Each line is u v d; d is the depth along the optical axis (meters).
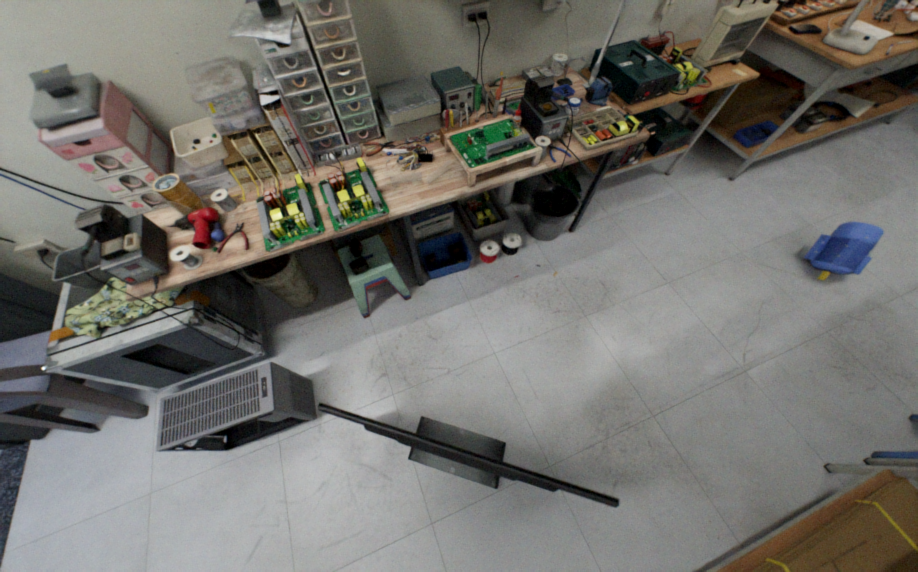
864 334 1.667
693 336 1.686
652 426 1.477
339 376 1.630
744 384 1.559
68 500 1.393
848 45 1.574
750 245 1.964
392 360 1.664
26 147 1.133
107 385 1.639
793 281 1.833
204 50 1.096
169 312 1.188
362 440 1.480
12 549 1.313
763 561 1.051
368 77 1.365
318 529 1.319
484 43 1.361
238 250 1.108
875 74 1.746
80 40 0.971
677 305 1.777
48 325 1.473
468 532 1.301
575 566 1.240
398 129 1.339
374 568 1.253
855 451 1.406
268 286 1.519
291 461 1.445
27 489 1.418
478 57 1.394
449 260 1.893
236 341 1.398
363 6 1.159
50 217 1.353
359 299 1.629
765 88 2.097
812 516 1.107
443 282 1.891
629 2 1.524
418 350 1.688
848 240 1.704
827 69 1.653
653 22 1.663
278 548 1.291
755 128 2.140
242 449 1.475
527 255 1.971
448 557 1.263
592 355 1.650
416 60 1.381
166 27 1.017
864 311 1.731
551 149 1.316
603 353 1.654
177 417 1.170
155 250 1.047
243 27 0.972
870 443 1.420
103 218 0.940
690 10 1.686
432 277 1.874
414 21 1.258
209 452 1.472
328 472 1.420
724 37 1.619
